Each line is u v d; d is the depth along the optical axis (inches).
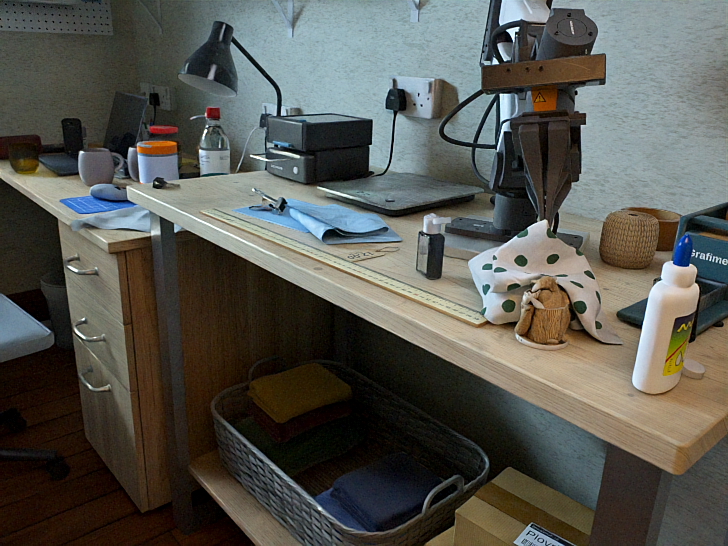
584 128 45.73
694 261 30.52
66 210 60.22
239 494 54.65
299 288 66.56
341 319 67.40
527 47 25.90
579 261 27.94
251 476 56.56
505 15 37.86
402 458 53.36
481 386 58.34
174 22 90.10
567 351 24.96
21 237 98.85
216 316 60.65
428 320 27.30
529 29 31.03
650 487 21.79
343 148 54.26
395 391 68.08
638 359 21.88
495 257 28.06
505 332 26.43
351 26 62.33
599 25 43.44
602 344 25.69
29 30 91.09
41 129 96.49
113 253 53.02
